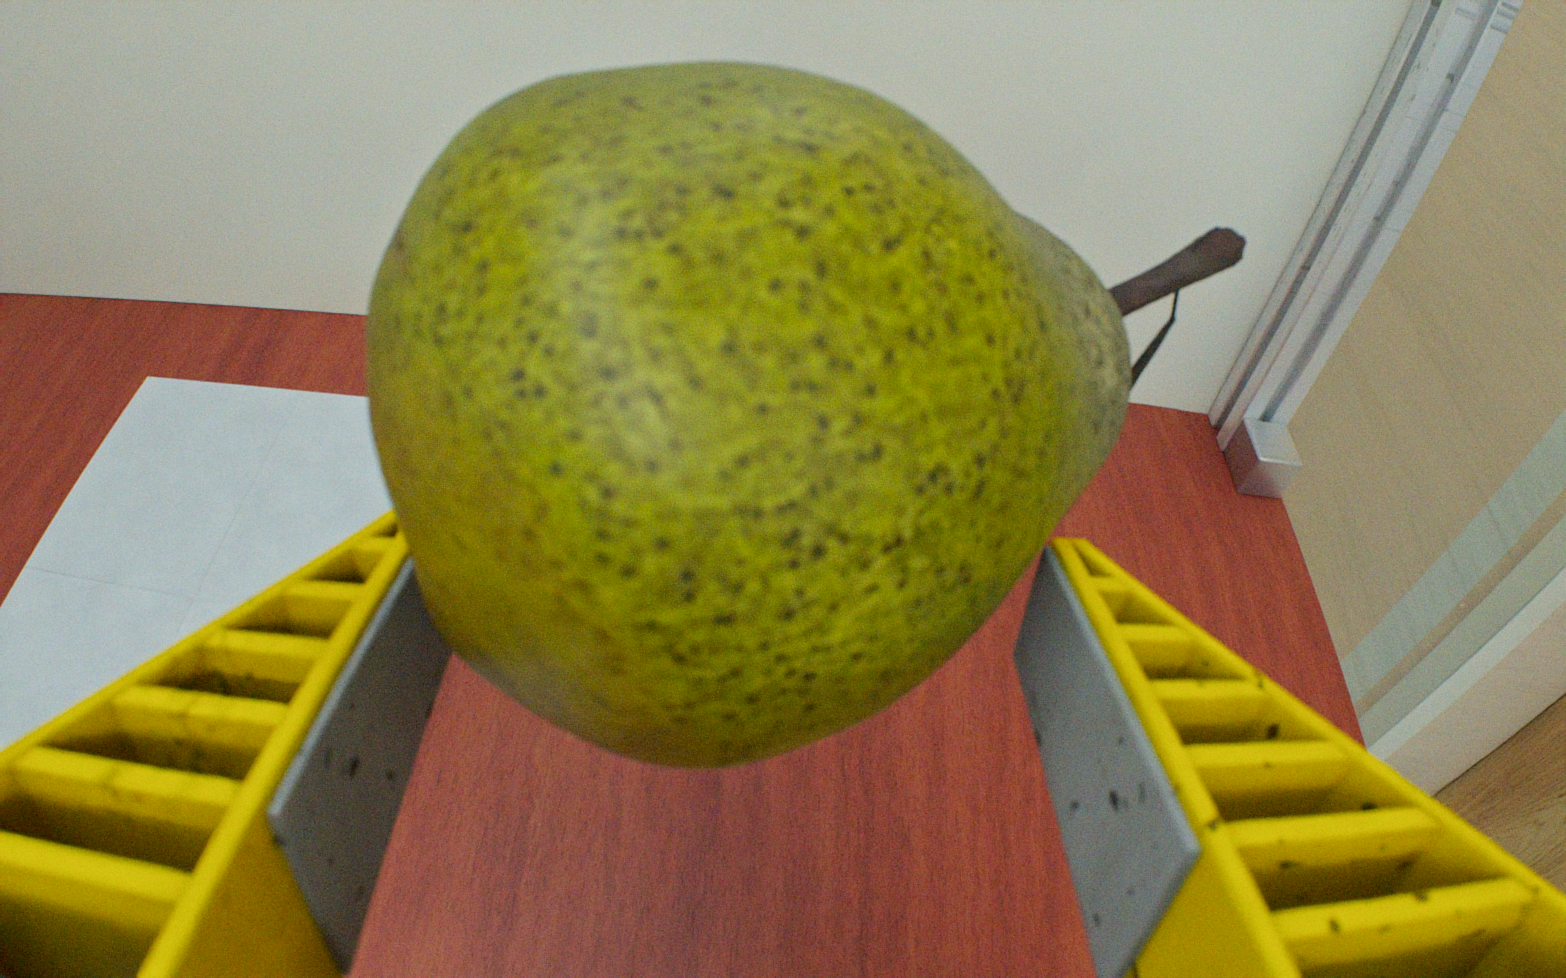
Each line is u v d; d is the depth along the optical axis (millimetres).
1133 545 560
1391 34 430
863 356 66
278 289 598
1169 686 80
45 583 437
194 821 58
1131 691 79
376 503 509
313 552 480
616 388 60
